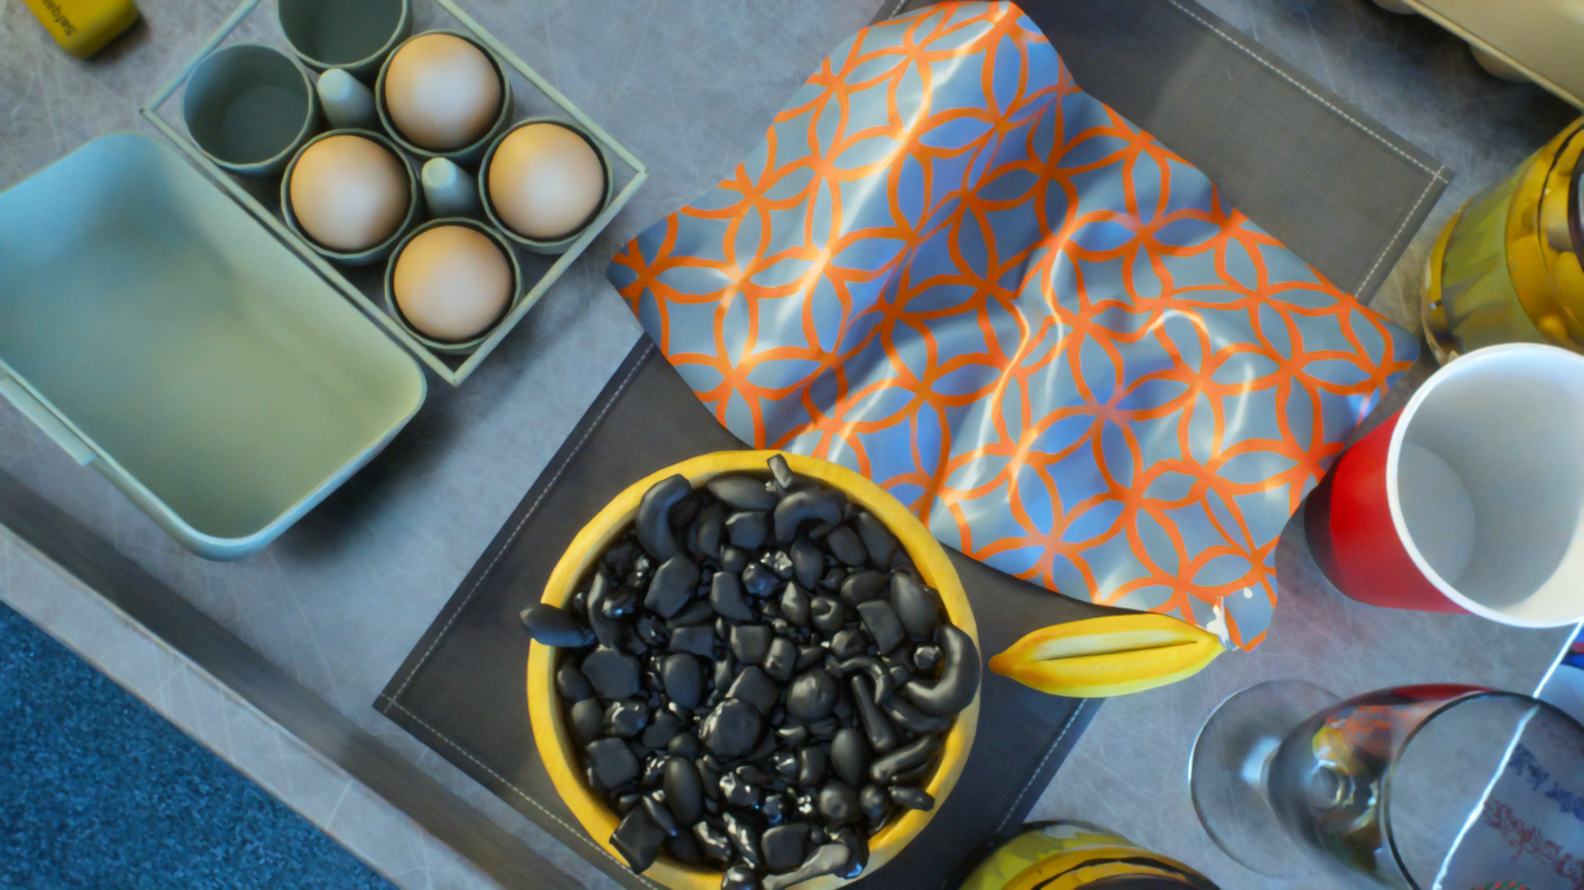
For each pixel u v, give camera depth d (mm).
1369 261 639
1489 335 576
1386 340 617
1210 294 615
